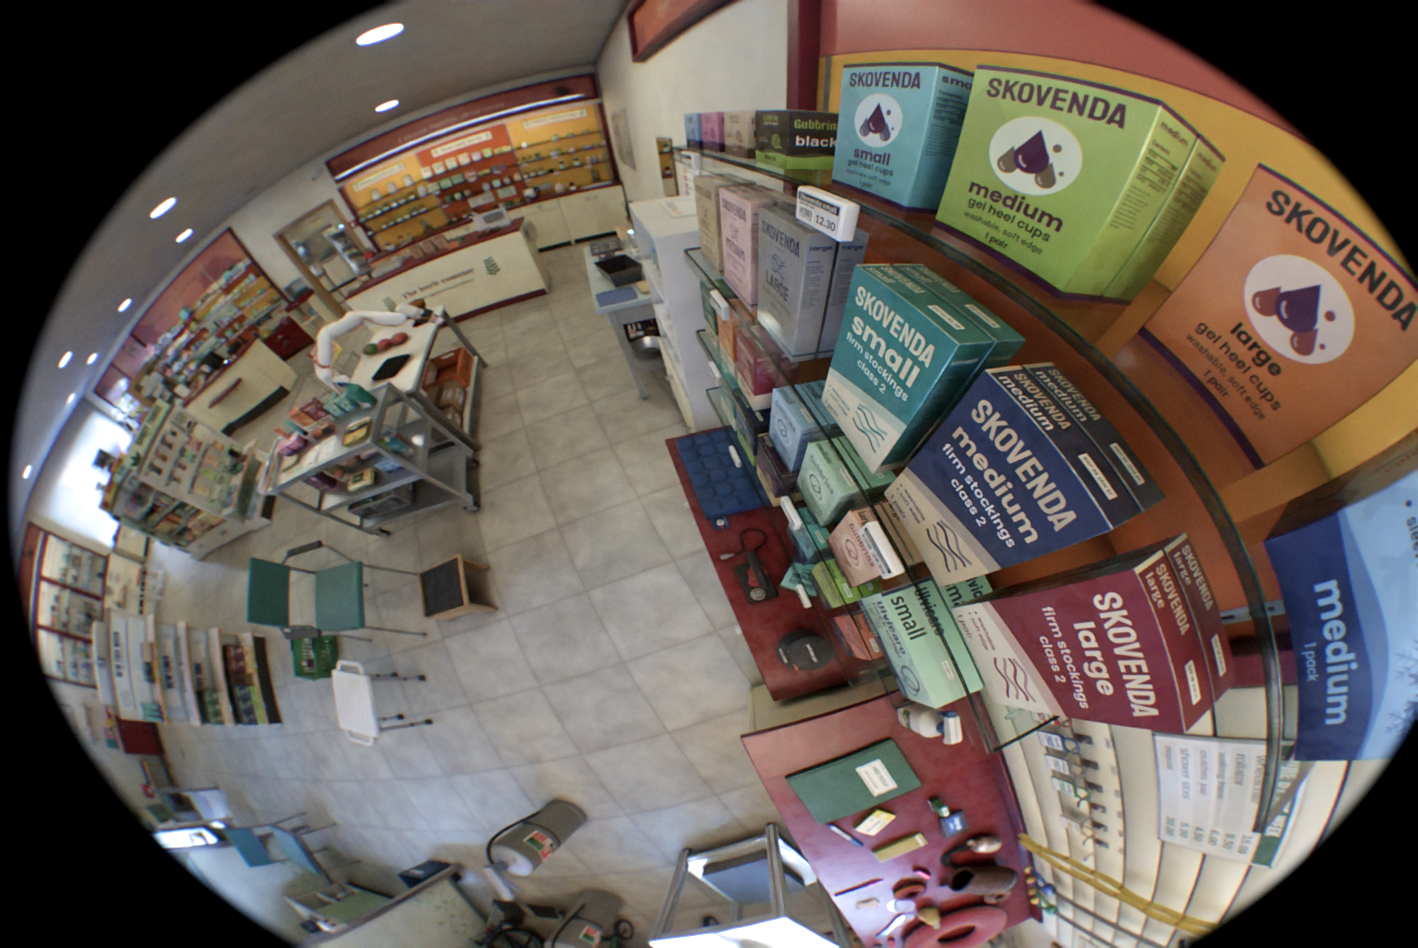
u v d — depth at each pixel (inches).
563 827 39.79
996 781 25.90
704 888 38.33
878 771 27.51
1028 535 8.04
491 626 66.62
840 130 5.82
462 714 57.00
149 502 36.97
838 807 25.67
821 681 41.20
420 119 47.75
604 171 117.72
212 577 66.27
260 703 43.73
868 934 14.30
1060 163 2.58
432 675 60.64
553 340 106.55
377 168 63.54
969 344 7.92
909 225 6.06
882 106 4.09
